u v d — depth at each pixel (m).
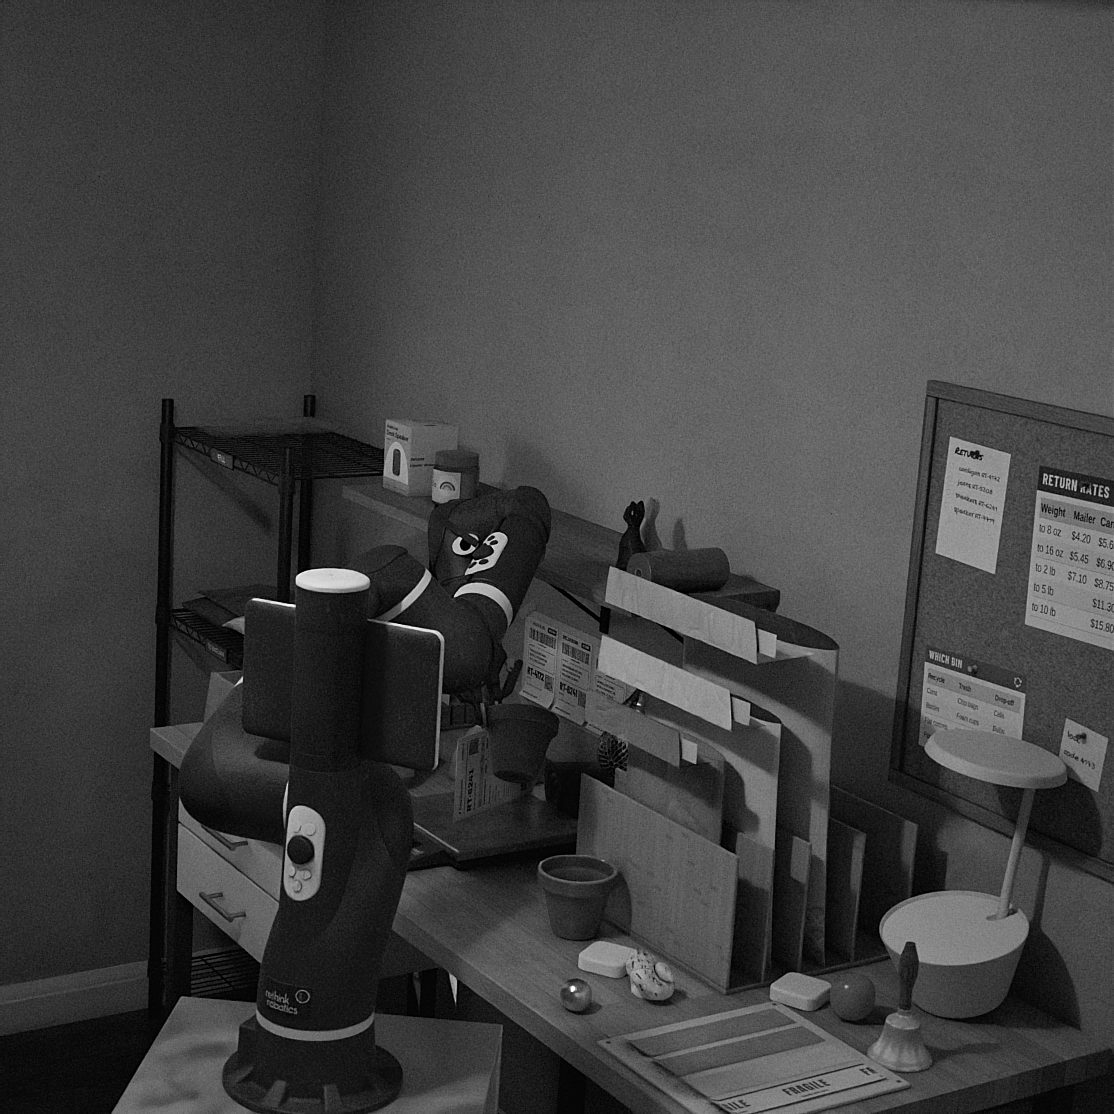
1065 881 2.841
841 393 3.163
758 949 2.885
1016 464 2.854
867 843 3.073
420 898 3.128
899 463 3.065
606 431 3.698
